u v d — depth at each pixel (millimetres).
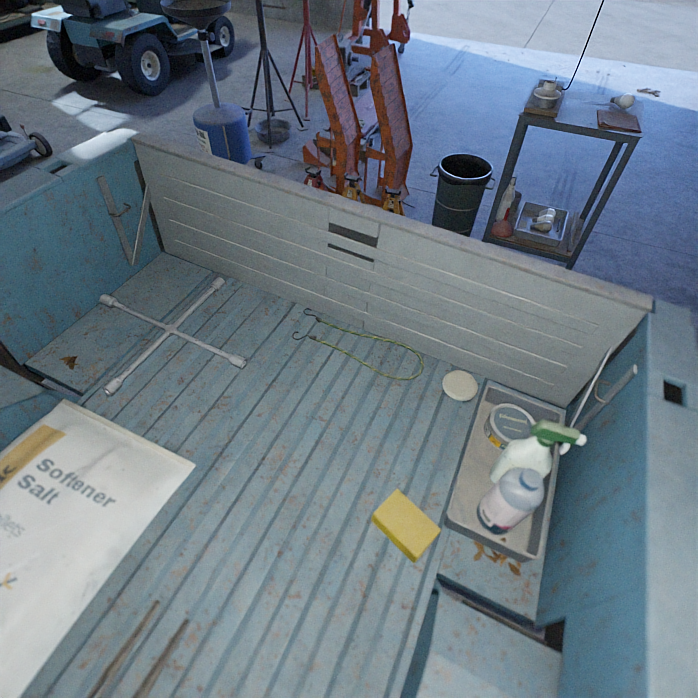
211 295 1435
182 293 1431
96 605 868
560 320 1051
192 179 1261
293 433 1132
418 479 1088
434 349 1312
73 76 4242
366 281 1242
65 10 3789
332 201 1113
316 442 1129
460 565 956
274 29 5573
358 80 4187
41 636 755
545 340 1109
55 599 779
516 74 4592
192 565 924
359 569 935
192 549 947
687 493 666
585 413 1087
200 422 1135
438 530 956
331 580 928
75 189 1157
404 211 2945
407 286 1182
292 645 848
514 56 4953
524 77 4537
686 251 2679
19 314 1144
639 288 2462
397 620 880
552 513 1037
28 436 978
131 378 1210
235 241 1363
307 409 1182
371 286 1247
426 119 3875
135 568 915
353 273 1234
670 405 772
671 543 615
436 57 4921
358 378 1262
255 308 1421
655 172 3294
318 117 3892
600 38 5392
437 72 4619
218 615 867
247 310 1418
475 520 1018
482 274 1063
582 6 6358
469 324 1188
